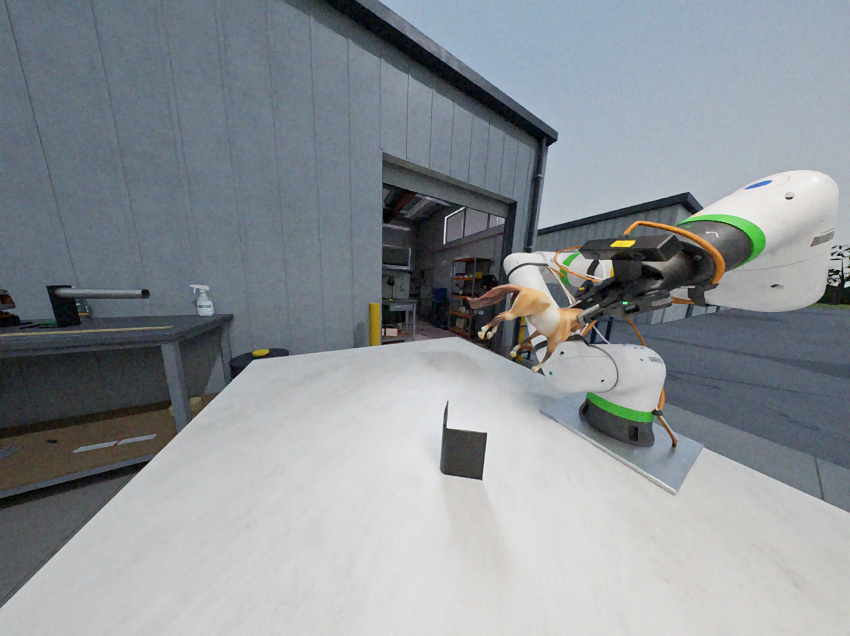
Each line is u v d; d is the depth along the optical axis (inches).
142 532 11.32
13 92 39.87
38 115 41.50
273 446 17.46
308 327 72.33
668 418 68.58
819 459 53.44
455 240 199.60
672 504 13.89
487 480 15.12
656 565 10.75
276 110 58.41
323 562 10.39
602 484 15.14
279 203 62.52
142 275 51.61
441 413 22.81
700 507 13.77
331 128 65.63
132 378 53.98
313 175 65.46
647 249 9.94
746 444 57.87
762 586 10.12
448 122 84.62
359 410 22.80
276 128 59.07
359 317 80.57
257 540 11.16
